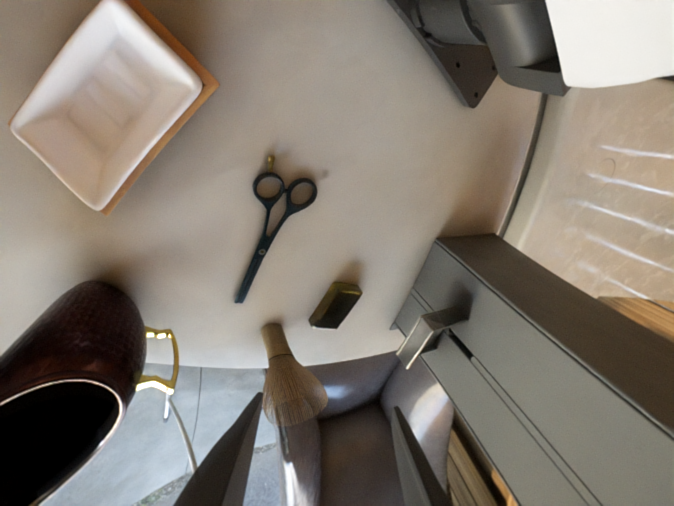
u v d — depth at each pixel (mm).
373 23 239
